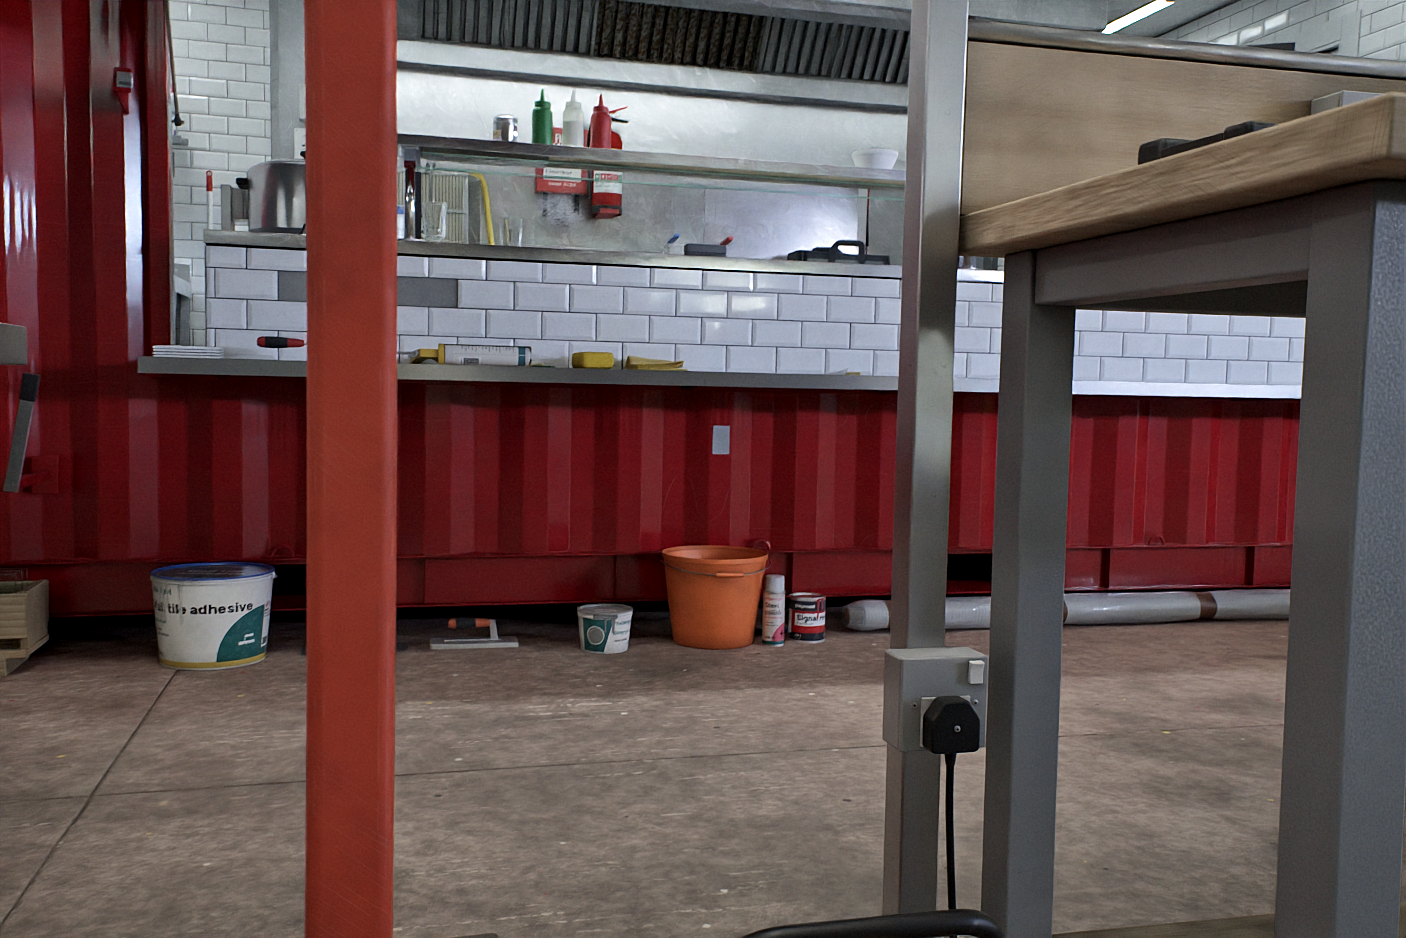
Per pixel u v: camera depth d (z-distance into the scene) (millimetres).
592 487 3631
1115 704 2938
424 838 1978
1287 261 808
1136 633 3828
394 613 581
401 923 1669
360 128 556
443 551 3497
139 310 3264
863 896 1787
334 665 569
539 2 5511
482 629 3661
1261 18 5535
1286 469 4245
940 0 1112
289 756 2395
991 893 1177
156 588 3092
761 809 2144
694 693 2945
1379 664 760
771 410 3759
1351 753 759
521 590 3605
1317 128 723
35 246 3208
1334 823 763
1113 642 3679
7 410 3189
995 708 1169
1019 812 1147
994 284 3745
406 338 3306
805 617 3554
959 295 3715
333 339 559
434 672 3106
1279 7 5426
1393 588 758
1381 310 741
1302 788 788
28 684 2923
